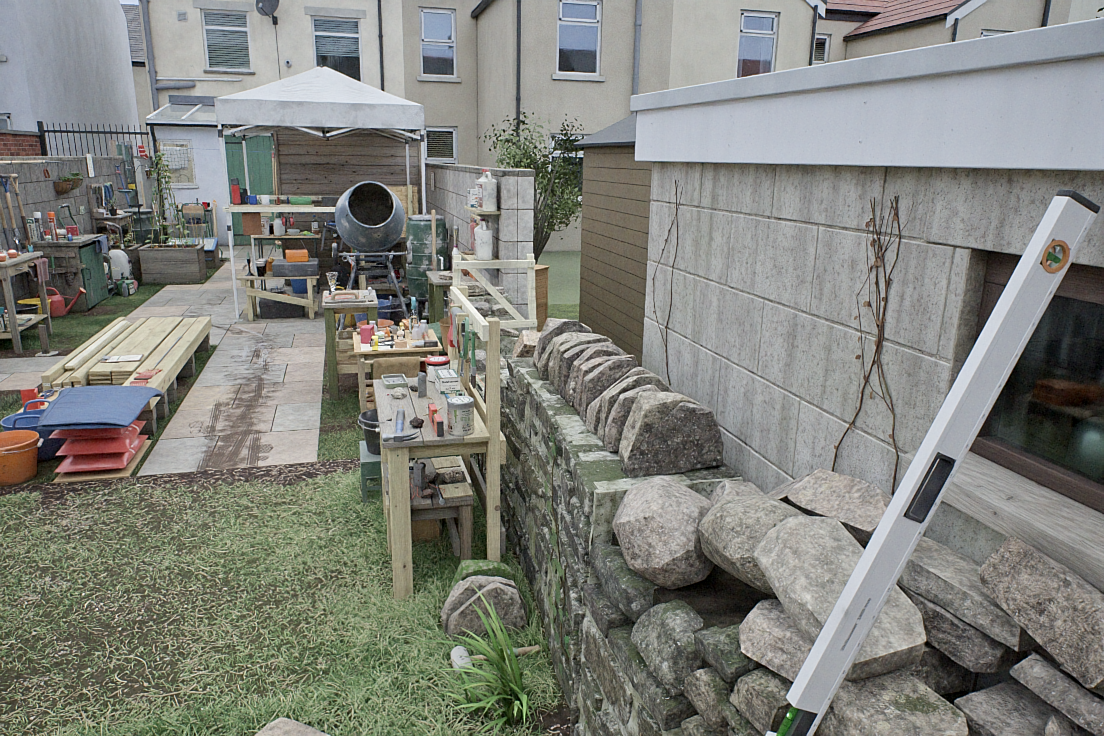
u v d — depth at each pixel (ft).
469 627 9.053
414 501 9.961
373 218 23.051
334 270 32.474
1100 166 3.740
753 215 7.237
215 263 38.042
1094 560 3.880
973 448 4.980
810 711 3.977
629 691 6.123
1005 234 4.459
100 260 28.995
